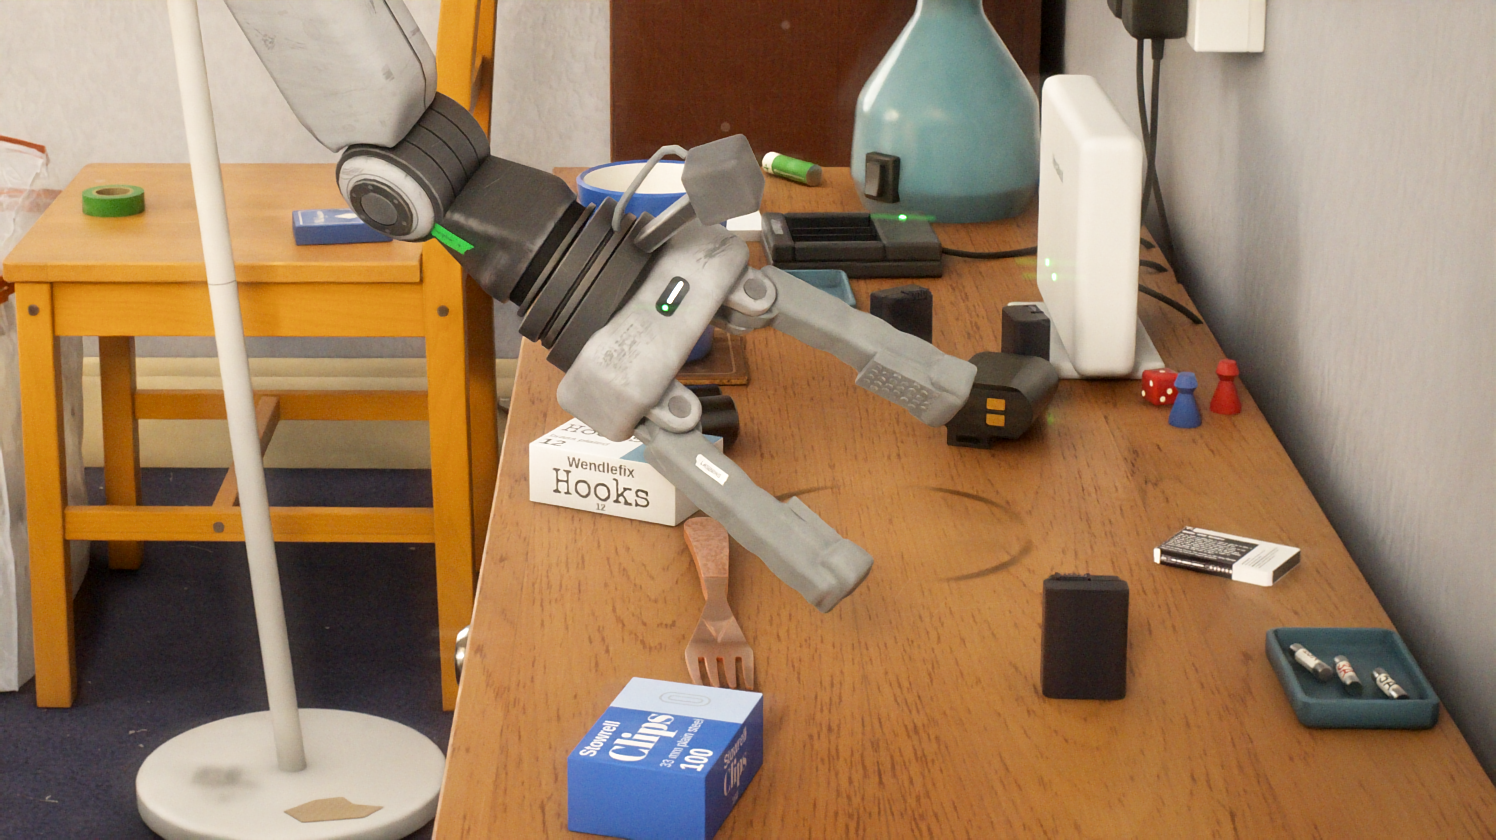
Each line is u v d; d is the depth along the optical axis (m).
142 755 2.780
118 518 2.848
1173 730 1.116
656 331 1.129
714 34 2.415
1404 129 1.284
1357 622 1.218
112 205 2.945
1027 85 1.892
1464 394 1.185
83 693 2.924
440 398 2.797
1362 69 1.362
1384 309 1.320
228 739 2.740
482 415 3.193
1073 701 1.143
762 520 1.118
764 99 2.426
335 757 2.698
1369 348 1.348
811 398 1.521
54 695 2.885
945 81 1.863
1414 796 1.058
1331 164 1.427
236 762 2.690
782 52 2.416
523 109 3.481
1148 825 1.038
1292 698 1.128
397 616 3.113
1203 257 1.774
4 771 2.749
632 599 1.252
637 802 1.026
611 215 1.142
